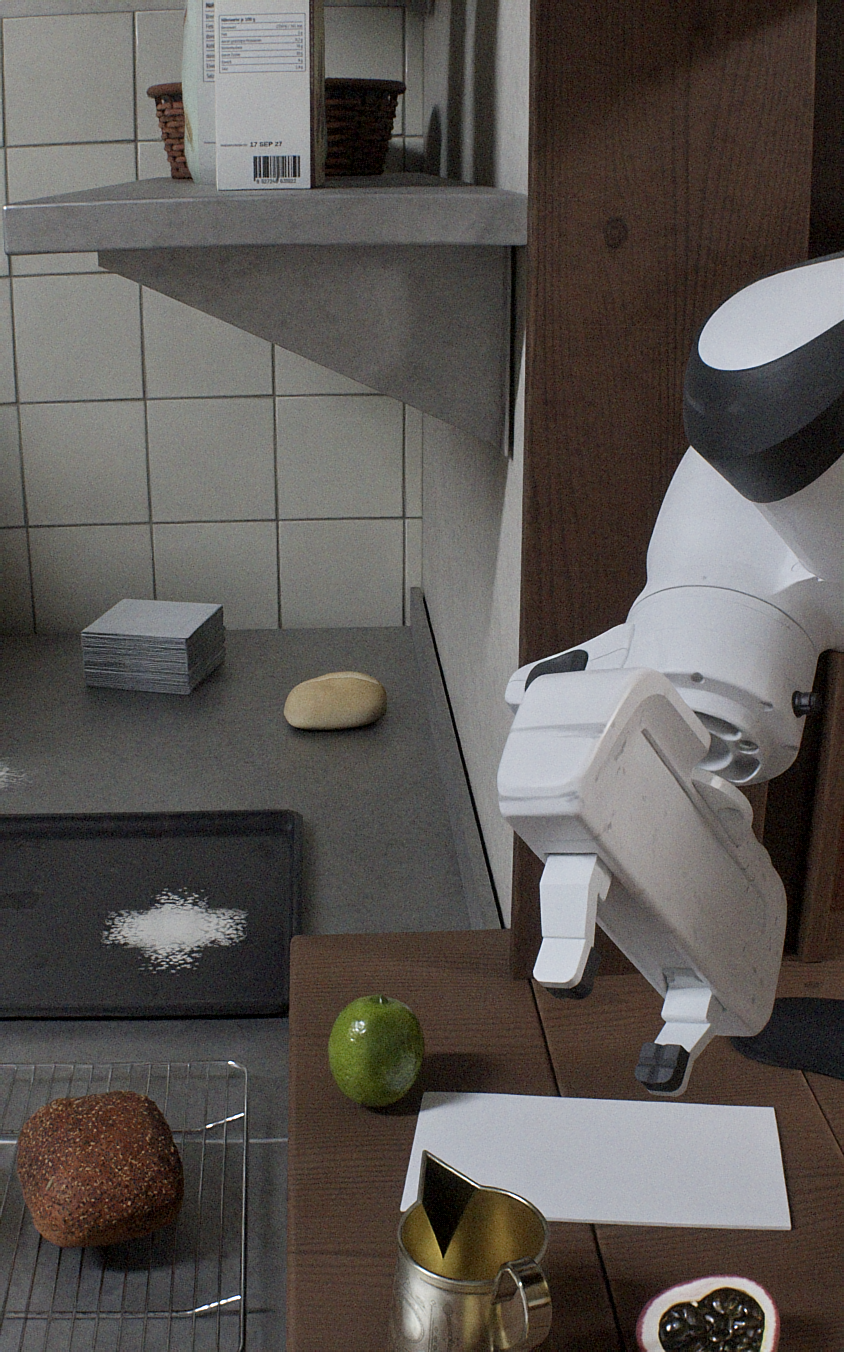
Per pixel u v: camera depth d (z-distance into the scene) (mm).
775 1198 702
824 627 637
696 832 591
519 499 921
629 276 763
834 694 858
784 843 914
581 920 529
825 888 902
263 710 1555
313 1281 655
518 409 913
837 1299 635
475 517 1183
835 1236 677
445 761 1335
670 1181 718
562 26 715
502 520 1009
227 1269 769
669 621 620
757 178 748
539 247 755
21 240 799
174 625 1614
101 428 1725
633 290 766
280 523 1781
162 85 1333
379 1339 619
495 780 1086
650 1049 591
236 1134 884
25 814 1275
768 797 901
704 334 574
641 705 543
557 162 740
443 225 813
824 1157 736
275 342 926
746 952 618
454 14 1235
